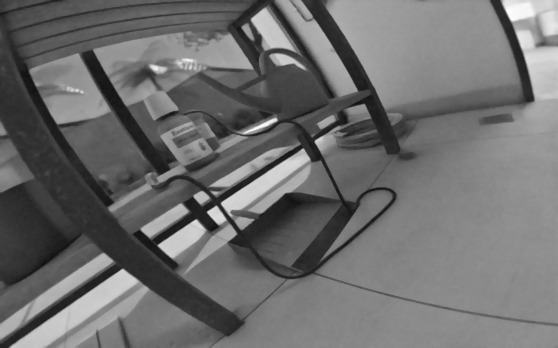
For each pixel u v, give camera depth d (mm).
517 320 131
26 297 130
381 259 329
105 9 321
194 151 348
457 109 807
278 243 489
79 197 188
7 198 168
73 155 413
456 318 177
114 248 205
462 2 503
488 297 178
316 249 419
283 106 528
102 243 198
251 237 549
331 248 409
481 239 262
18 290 130
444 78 767
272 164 877
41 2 193
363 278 307
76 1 244
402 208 430
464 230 297
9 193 172
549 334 93
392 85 940
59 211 237
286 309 302
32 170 157
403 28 721
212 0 488
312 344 224
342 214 499
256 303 336
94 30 372
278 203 627
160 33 562
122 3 329
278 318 289
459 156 505
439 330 173
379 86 983
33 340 328
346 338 217
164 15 470
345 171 734
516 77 564
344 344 209
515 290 164
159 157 610
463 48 632
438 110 868
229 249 549
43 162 165
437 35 660
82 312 442
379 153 758
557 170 272
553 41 1569
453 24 589
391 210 440
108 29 401
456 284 220
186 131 339
